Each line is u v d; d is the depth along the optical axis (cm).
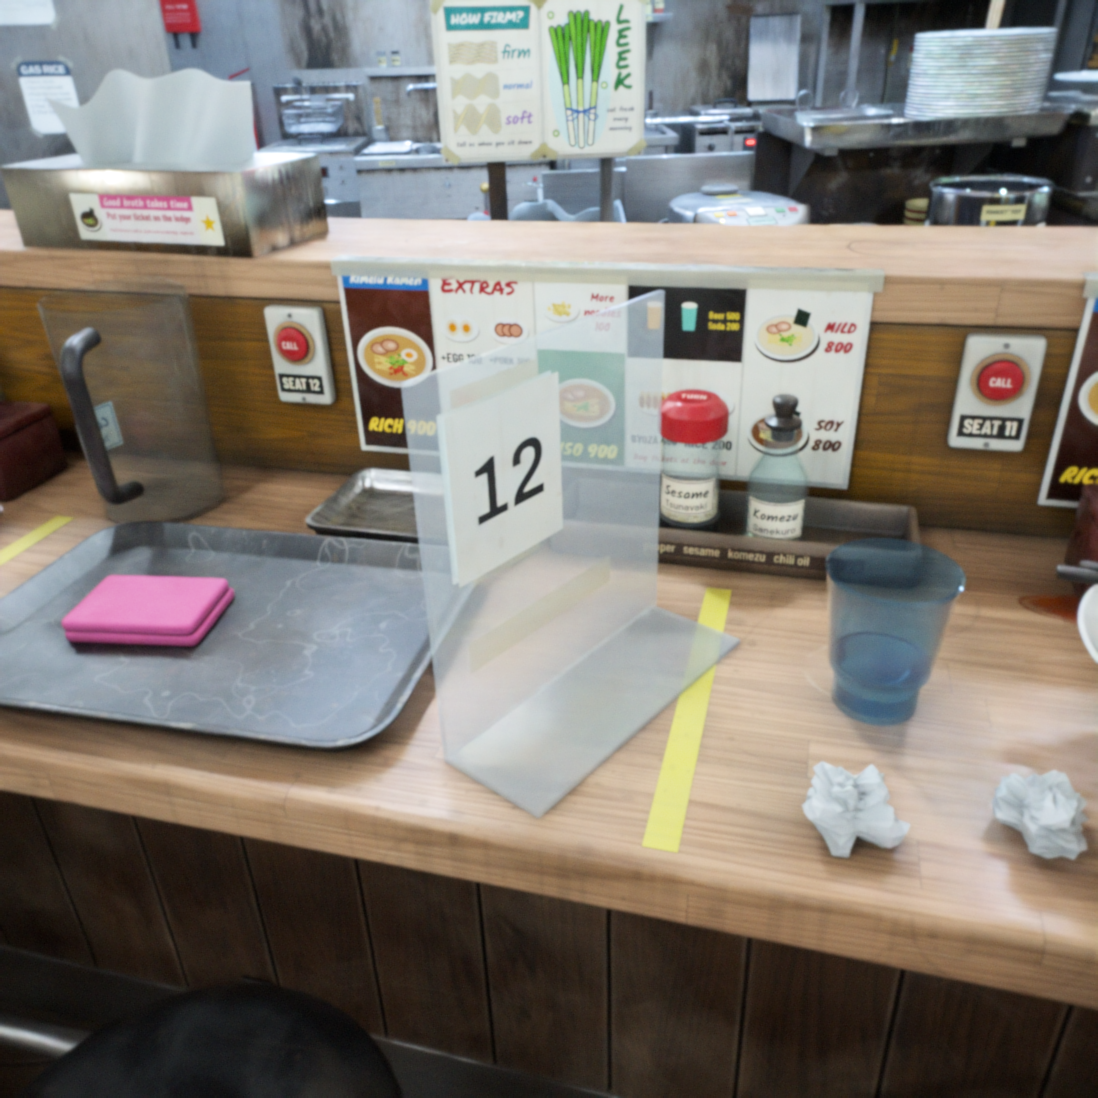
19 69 282.4
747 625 64.9
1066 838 44.5
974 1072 96.4
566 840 48.3
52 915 129.7
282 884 112.8
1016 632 63.2
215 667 62.0
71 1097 67.2
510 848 48.7
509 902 103.4
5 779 57.6
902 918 44.0
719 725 55.8
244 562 74.3
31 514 84.1
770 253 75.8
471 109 170.2
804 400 73.9
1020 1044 92.8
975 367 68.6
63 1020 140.9
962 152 240.3
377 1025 121.5
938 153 245.0
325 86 479.3
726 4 477.2
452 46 165.4
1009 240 76.7
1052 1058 93.7
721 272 71.1
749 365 73.7
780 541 69.2
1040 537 74.5
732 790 51.0
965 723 55.3
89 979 134.8
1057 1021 90.2
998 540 74.3
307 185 86.8
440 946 110.3
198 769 53.9
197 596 66.7
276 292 82.0
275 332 82.5
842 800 46.6
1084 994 43.0
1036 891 44.7
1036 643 62.1
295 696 58.9
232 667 61.9
